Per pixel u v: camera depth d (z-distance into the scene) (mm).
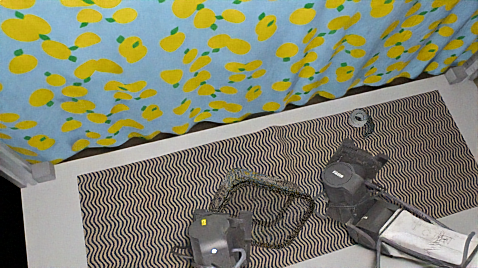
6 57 606
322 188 990
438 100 1121
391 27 859
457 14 904
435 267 602
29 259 868
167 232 915
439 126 1089
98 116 832
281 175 984
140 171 965
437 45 1004
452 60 1092
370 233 671
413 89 1129
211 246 514
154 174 965
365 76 1068
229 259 525
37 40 596
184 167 979
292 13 716
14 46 594
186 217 932
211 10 653
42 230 893
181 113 908
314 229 949
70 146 926
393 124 1079
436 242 580
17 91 678
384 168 1026
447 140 1075
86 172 953
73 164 958
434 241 583
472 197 1017
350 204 692
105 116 840
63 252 879
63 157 951
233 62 793
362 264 928
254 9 660
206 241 518
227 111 981
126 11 595
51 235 891
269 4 663
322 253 928
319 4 697
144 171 966
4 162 788
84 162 962
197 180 969
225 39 728
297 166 1006
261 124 1044
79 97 756
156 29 643
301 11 710
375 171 775
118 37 634
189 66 767
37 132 811
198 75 821
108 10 577
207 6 643
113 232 904
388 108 1097
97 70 705
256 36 731
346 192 673
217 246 516
